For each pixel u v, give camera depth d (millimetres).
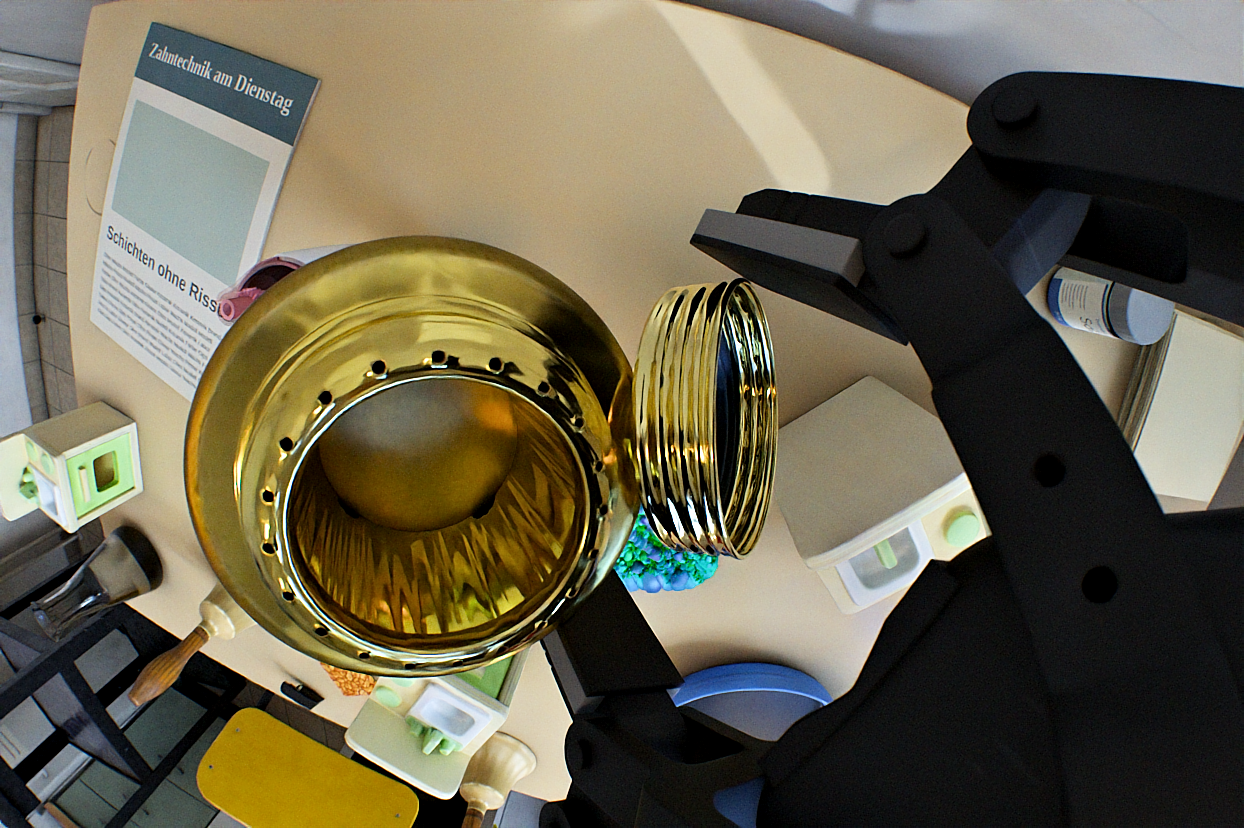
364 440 91
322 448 88
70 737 1054
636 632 96
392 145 266
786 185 247
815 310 267
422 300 64
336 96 258
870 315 61
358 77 253
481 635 68
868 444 213
